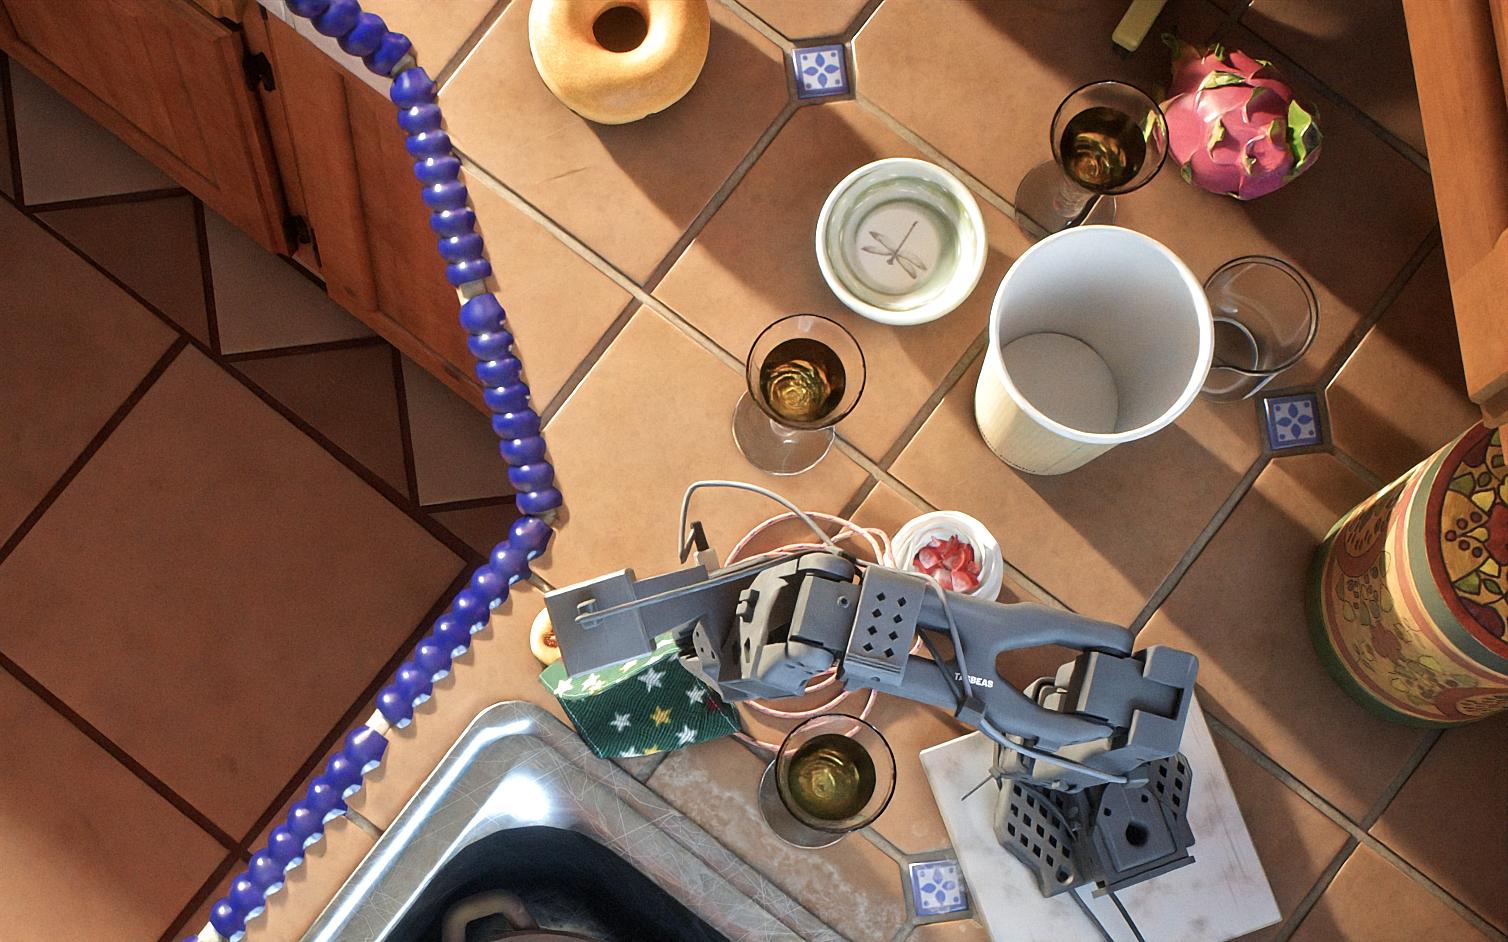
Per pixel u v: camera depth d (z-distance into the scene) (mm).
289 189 2177
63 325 2470
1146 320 1452
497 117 1544
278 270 2477
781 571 1283
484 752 1504
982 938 1499
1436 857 1505
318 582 2448
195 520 2453
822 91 1548
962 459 1526
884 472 1527
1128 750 1260
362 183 1945
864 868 1502
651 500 1522
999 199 1544
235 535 2452
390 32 1549
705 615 1316
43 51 2241
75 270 2476
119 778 2429
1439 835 1507
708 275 1536
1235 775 1509
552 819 1500
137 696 2436
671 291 1535
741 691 1326
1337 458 1530
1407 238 1542
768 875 1501
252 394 2466
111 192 2484
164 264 2478
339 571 2449
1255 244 1541
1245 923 1488
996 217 1541
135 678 2438
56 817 2425
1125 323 1474
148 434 2461
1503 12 973
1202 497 1525
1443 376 1534
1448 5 1019
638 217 1538
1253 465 1529
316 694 2438
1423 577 1332
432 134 1541
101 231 2480
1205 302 1384
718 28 1550
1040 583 1519
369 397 2466
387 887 1496
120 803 2427
